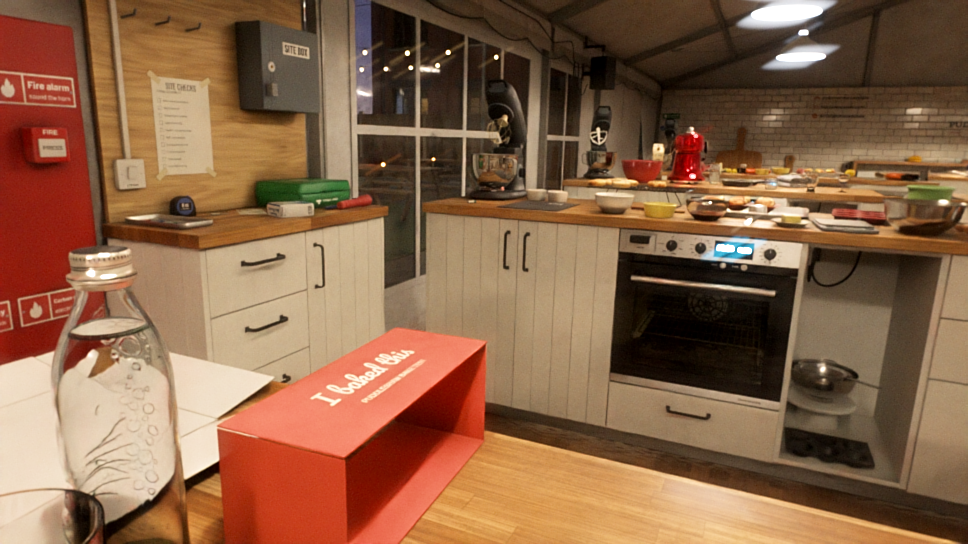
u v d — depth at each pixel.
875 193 3.730
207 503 0.444
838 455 2.134
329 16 2.687
